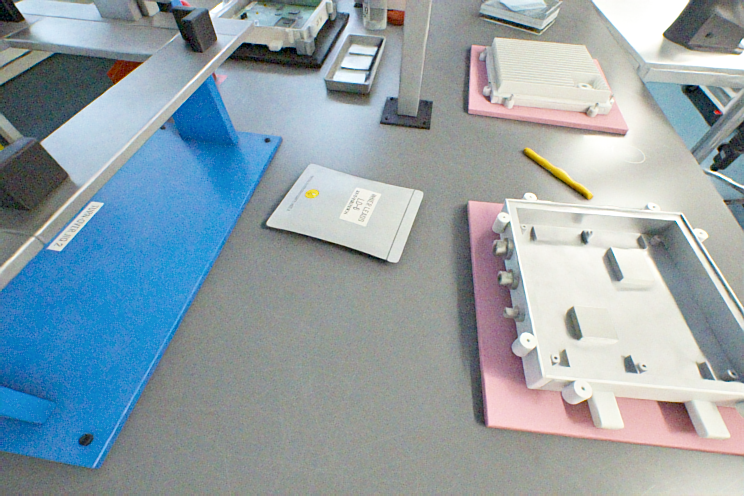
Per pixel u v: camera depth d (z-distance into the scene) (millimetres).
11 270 189
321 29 899
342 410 344
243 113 665
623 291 413
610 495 309
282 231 485
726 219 532
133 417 333
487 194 548
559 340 371
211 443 322
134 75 315
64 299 397
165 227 469
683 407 346
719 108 2217
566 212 451
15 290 402
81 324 379
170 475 306
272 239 476
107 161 240
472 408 350
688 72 962
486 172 582
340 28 912
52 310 388
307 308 412
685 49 1010
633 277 413
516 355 373
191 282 417
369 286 434
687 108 2415
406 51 574
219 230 469
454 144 627
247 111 670
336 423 337
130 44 354
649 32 1082
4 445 307
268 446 322
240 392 351
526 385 354
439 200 535
